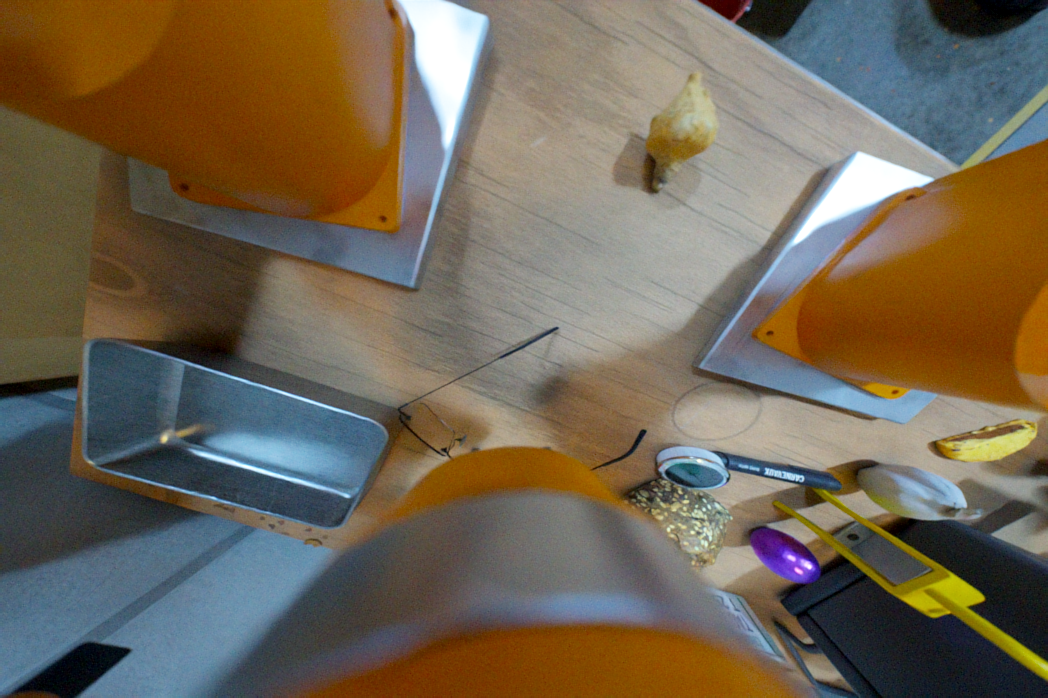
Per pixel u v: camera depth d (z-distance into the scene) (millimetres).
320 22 78
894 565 197
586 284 155
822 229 132
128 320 167
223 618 185
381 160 118
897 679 170
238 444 194
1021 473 195
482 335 166
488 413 186
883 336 108
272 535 243
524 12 116
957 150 846
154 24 57
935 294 92
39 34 57
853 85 797
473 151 134
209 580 200
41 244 246
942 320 90
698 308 158
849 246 130
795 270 139
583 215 143
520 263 151
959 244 91
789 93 124
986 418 180
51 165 226
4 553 173
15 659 142
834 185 126
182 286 159
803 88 123
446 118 120
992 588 163
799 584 242
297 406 182
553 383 177
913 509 163
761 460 189
